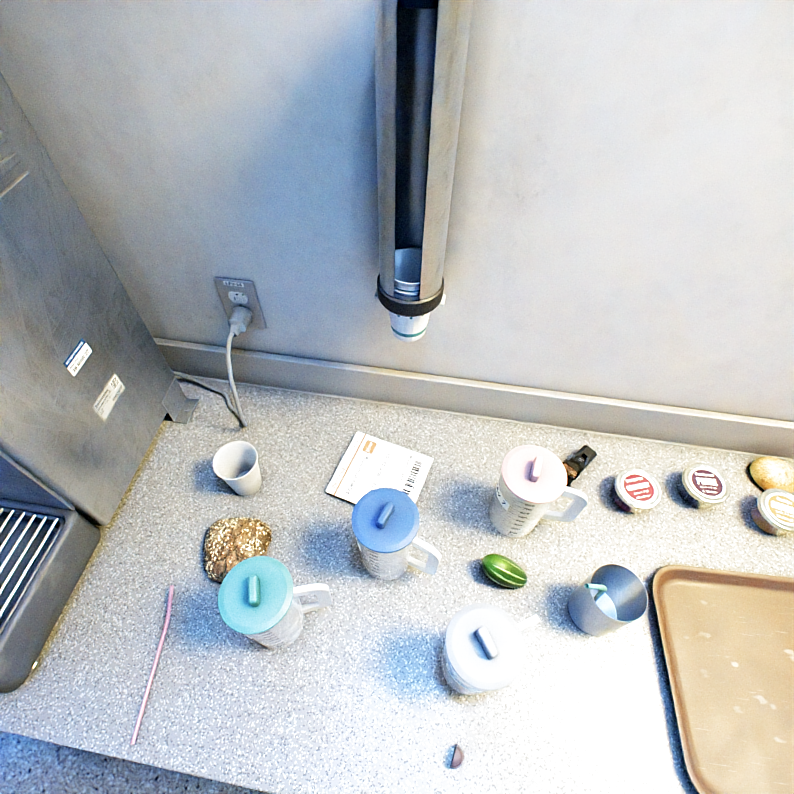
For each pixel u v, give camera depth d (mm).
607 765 672
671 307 731
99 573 828
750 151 545
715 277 678
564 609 791
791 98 500
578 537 862
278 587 649
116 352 804
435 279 654
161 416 961
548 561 837
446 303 802
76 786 1367
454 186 638
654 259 672
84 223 698
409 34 492
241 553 812
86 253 710
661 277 693
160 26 547
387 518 689
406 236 684
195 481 929
